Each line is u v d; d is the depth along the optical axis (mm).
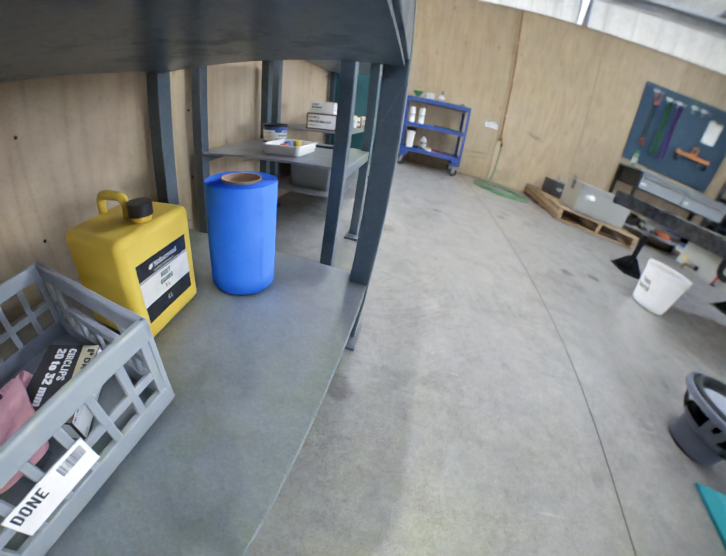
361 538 356
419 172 2945
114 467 279
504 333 779
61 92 466
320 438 527
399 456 484
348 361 703
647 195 1976
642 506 252
